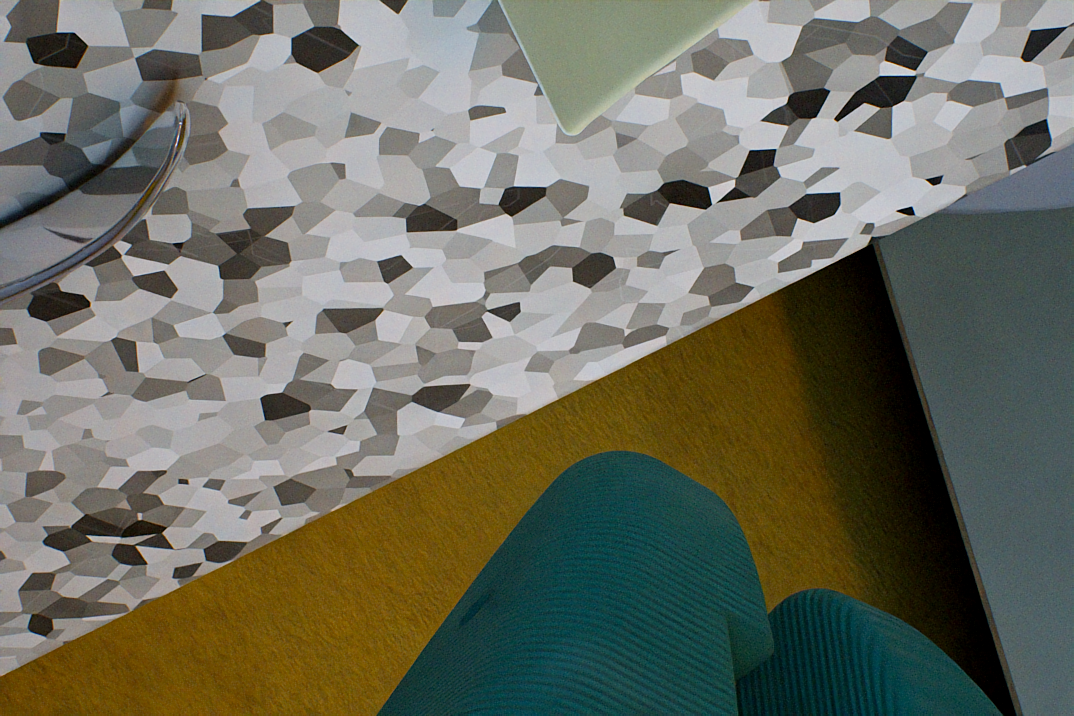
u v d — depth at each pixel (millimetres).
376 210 220
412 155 214
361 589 544
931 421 868
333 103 206
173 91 202
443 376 247
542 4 177
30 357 231
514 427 659
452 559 591
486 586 77
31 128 202
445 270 230
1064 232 860
